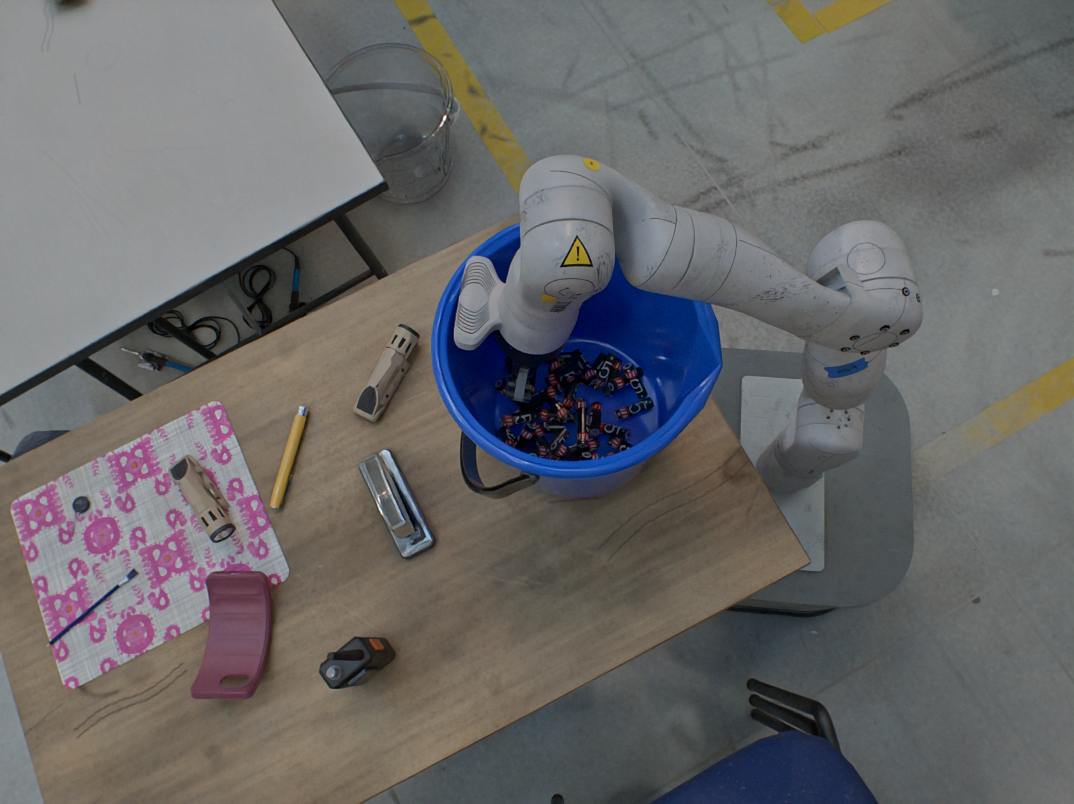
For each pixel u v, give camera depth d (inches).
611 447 37.75
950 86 75.58
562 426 37.60
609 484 34.45
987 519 63.86
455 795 60.57
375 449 38.76
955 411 66.55
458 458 38.37
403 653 35.92
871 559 52.17
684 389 31.74
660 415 37.93
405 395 39.46
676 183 74.43
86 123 45.54
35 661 36.87
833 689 60.98
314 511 38.07
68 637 37.04
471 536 37.25
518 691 35.14
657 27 79.67
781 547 36.19
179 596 37.26
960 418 66.35
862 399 35.27
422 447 38.64
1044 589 62.04
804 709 41.18
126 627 37.00
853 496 53.42
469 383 32.71
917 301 26.32
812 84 76.60
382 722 35.13
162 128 45.07
